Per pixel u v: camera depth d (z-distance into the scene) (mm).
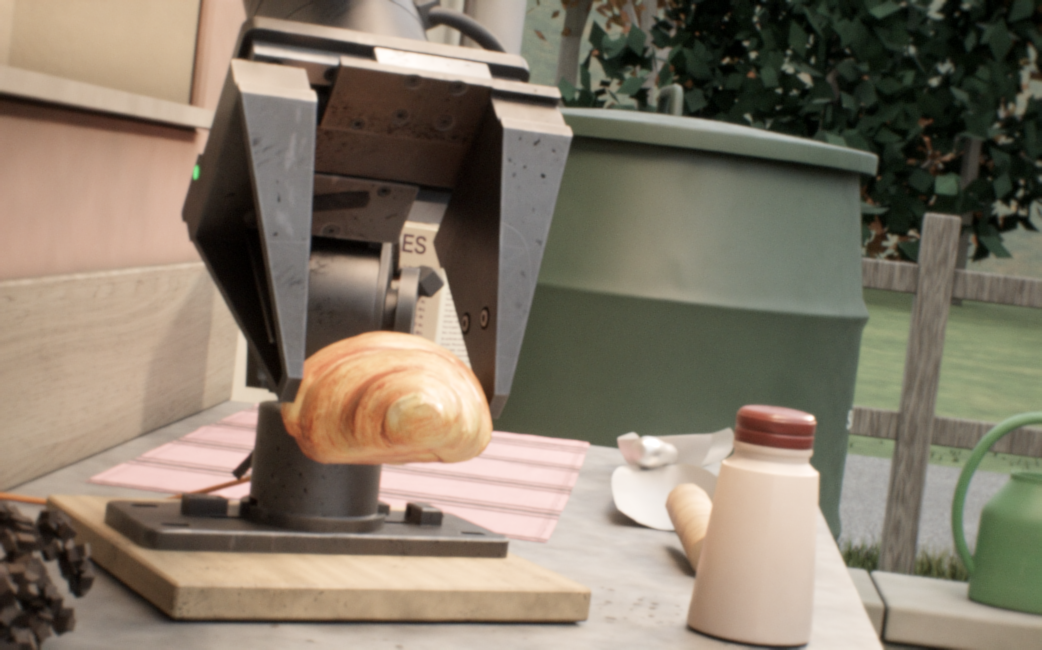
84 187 1269
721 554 986
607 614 1016
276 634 887
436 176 719
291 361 643
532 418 2469
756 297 2451
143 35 1548
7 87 1022
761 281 2457
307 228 650
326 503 990
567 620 977
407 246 1555
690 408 2440
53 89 1095
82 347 1272
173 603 883
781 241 2474
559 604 973
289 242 647
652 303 2421
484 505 1314
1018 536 3133
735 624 979
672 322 2428
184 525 969
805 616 989
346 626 919
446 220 725
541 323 2462
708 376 2440
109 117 1308
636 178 2442
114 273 1325
